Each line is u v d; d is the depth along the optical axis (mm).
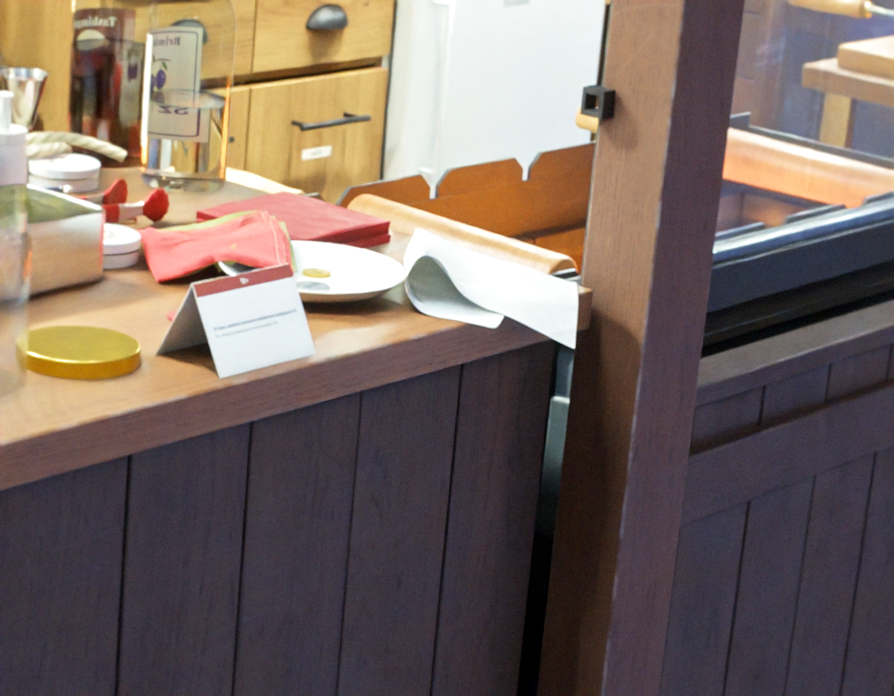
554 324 2085
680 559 2445
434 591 2155
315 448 1984
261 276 1897
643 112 2114
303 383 1899
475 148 4664
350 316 2021
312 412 1970
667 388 2201
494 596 2224
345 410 2000
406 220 2576
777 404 2509
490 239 2521
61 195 2064
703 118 2135
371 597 2090
